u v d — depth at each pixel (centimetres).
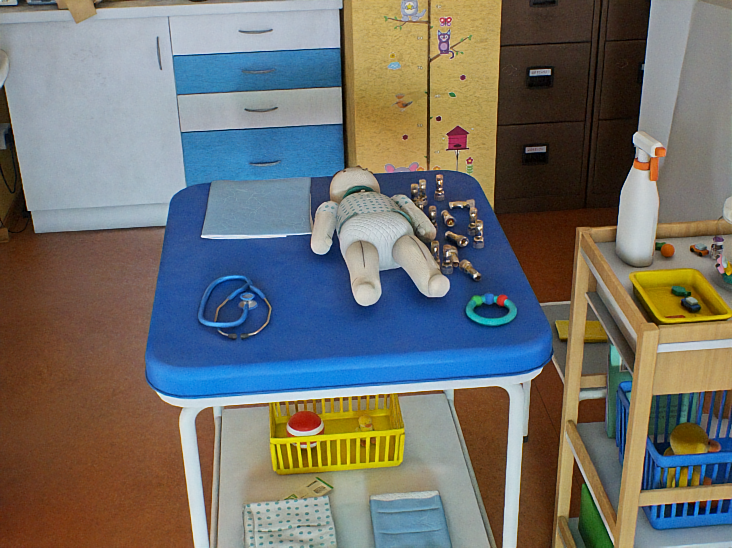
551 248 389.1
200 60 380.6
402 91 356.2
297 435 244.3
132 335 340.1
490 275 200.3
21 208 429.8
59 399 308.8
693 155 313.3
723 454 193.4
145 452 285.6
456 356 176.7
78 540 255.4
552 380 312.3
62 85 379.8
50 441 290.8
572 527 242.6
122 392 311.3
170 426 295.8
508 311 188.1
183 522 260.3
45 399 308.9
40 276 377.7
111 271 380.0
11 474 278.4
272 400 178.1
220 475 241.9
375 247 197.6
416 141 364.8
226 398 177.0
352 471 242.2
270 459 246.7
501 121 398.5
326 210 211.5
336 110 394.2
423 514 224.9
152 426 296.0
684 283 194.0
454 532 223.4
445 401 266.1
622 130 404.9
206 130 392.8
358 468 242.3
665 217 330.1
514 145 403.6
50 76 378.0
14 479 276.5
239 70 383.7
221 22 375.2
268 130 395.1
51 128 386.6
